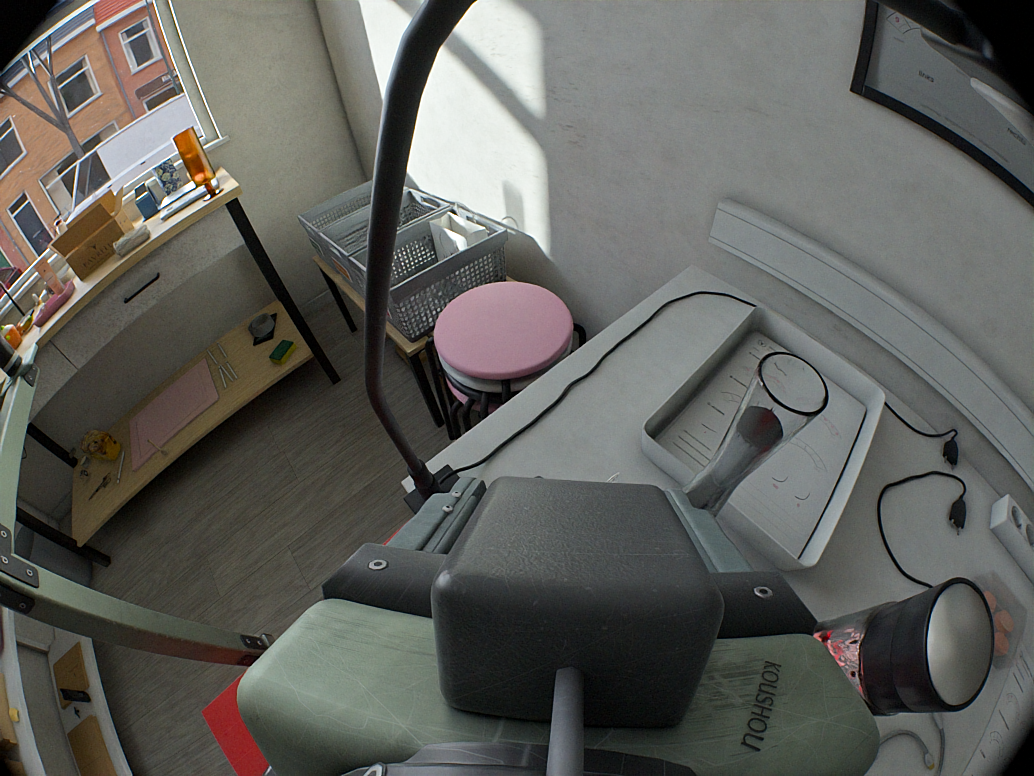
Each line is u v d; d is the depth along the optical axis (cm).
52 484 117.6
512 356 76.7
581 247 90.9
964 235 25.7
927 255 32.2
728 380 47.7
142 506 129.0
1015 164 13.1
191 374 142.8
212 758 73.5
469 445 47.3
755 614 5.7
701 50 39.3
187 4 59.4
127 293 78.2
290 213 149.5
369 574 7.1
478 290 90.1
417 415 143.5
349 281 121.6
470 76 76.5
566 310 83.2
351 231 121.1
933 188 26.3
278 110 115.5
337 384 156.9
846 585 31.8
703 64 40.9
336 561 113.1
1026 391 24.5
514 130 80.2
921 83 18.5
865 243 39.8
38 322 62.6
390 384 153.8
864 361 49.9
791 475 39.0
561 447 46.0
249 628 100.4
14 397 19.5
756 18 29.6
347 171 154.7
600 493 6.1
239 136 112.0
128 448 123.4
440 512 12.4
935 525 32.5
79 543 97.6
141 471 115.7
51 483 116.9
